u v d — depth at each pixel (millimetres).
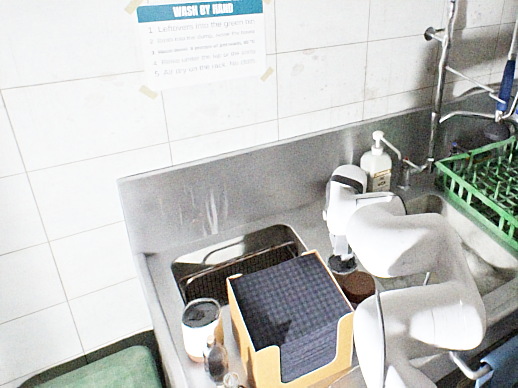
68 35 997
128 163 1185
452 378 1724
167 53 1126
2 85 966
